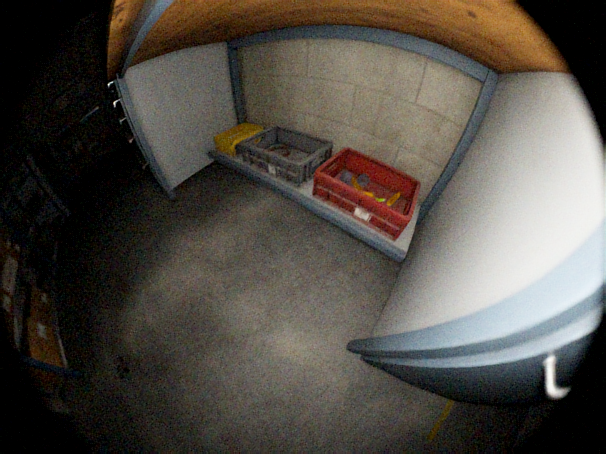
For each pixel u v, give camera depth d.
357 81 0.540
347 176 0.724
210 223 0.862
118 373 0.328
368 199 0.552
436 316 0.235
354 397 0.419
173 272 0.685
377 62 0.434
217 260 0.739
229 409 0.373
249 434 0.315
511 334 0.056
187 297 0.624
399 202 0.712
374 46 0.387
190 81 0.627
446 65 0.285
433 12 0.082
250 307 0.626
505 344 0.063
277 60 0.634
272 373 0.480
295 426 0.351
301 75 0.647
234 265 0.729
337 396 0.426
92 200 1.015
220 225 0.855
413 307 0.349
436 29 0.142
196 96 0.718
